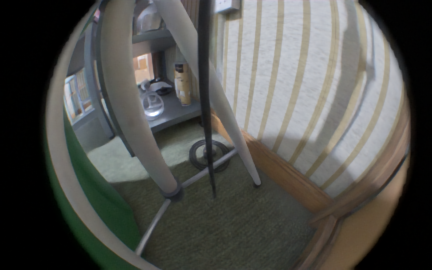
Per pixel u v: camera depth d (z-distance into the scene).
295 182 0.290
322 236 0.119
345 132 0.153
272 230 0.234
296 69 0.199
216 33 0.327
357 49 0.065
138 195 0.279
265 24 0.193
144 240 0.066
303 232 0.208
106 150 0.395
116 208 0.146
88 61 0.165
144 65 4.221
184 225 0.240
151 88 0.853
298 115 0.241
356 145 0.134
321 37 0.117
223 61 0.368
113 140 0.461
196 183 0.353
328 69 0.142
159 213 0.115
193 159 0.423
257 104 0.332
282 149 0.315
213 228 0.243
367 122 0.102
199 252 0.182
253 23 0.213
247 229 0.243
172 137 0.520
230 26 0.270
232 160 0.438
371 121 0.092
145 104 0.587
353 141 0.139
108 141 0.448
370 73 0.063
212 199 0.314
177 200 0.156
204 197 0.317
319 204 0.227
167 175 0.129
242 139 0.158
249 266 0.151
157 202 0.279
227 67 0.366
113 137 0.474
